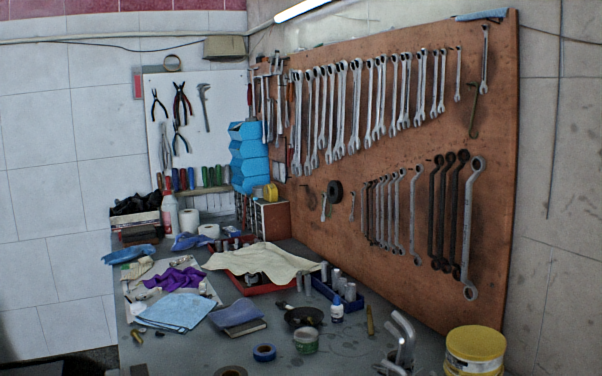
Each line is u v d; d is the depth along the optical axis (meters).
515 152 0.765
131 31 1.812
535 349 0.771
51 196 1.774
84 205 1.851
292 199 1.721
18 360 1.789
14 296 1.750
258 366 0.909
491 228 0.818
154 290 1.249
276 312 1.156
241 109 2.097
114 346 2.005
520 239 0.789
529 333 0.783
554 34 0.653
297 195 1.671
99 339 1.972
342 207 1.360
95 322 1.952
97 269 1.922
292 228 1.761
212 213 2.142
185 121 1.955
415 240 1.046
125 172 1.915
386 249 1.156
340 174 1.344
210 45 1.886
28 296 1.782
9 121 1.634
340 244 1.403
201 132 2.028
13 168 1.674
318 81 1.374
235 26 2.026
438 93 0.905
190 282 1.352
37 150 1.713
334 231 1.430
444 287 0.965
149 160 1.939
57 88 1.709
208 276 1.408
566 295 0.700
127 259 1.538
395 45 1.013
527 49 0.714
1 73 1.581
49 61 1.671
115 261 1.505
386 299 1.206
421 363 0.892
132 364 0.903
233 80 2.053
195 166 2.043
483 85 0.770
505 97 0.745
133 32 1.800
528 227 0.769
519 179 0.776
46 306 1.829
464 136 0.854
